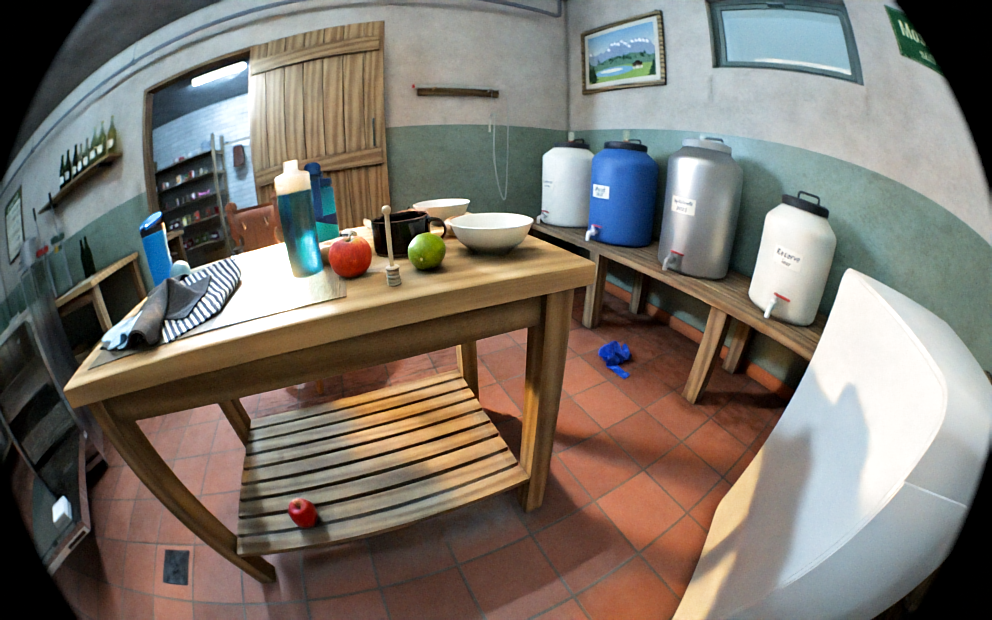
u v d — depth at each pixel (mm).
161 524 554
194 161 2728
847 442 236
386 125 1755
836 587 123
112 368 218
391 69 1578
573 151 1858
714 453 998
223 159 2946
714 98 1145
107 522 374
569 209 2009
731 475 888
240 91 2538
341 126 1507
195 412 1142
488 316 514
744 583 313
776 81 776
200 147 2691
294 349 349
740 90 984
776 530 328
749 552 378
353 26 1203
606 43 1594
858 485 164
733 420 1133
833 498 210
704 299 1106
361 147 1609
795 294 809
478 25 1622
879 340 216
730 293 1108
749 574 319
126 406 261
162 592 318
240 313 359
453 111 1892
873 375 216
